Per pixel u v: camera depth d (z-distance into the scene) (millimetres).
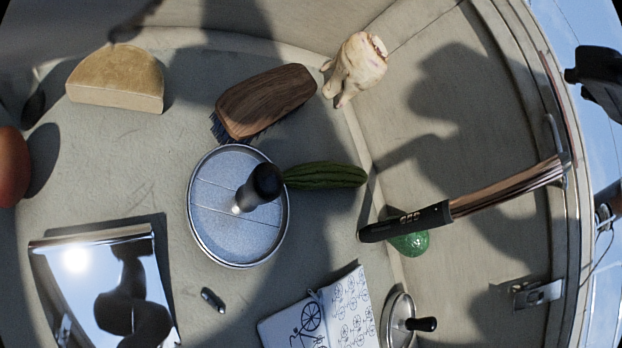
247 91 229
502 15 169
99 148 131
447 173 326
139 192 157
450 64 282
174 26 221
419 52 321
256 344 189
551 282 147
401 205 411
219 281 189
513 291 223
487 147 259
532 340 165
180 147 199
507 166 234
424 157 358
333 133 382
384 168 430
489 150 257
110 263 105
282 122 308
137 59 153
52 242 64
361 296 291
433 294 365
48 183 78
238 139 215
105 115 139
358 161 410
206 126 226
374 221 390
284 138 302
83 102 117
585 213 235
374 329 285
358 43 288
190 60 229
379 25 369
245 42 305
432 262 365
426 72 321
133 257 122
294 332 213
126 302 110
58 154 91
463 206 202
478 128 267
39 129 69
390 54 369
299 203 286
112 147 142
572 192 123
